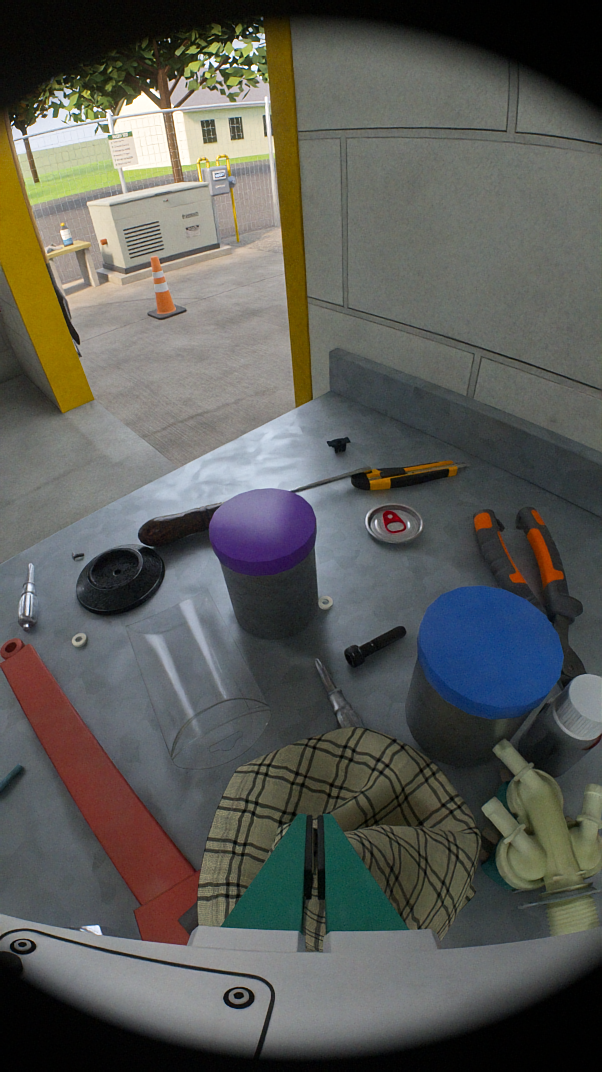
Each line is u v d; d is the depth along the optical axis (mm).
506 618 258
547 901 195
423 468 513
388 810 263
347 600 399
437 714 261
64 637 389
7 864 261
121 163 4529
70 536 483
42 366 2388
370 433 586
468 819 255
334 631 377
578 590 389
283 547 310
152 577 421
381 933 83
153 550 450
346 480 520
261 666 359
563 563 412
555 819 225
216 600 409
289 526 325
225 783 297
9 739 324
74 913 242
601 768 283
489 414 492
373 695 336
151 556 439
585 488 447
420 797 272
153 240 4607
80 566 450
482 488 495
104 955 64
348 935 83
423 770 279
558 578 372
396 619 382
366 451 558
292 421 620
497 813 230
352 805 254
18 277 2075
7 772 306
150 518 495
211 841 259
